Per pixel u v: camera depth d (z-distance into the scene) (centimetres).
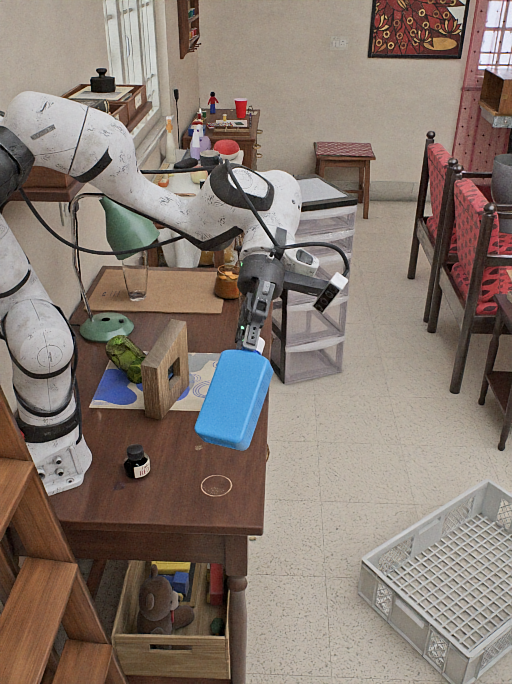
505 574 210.0
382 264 420.2
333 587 205.0
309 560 214.0
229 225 112.8
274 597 201.6
